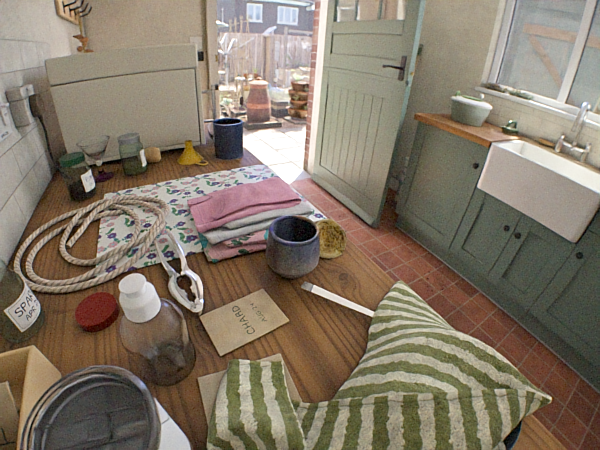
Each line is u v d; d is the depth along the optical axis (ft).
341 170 7.614
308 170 9.436
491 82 5.419
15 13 1.535
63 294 1.121
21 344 0.874
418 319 0.993
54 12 2.533
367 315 1.104
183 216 1.703
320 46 7.115
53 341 0.915
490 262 4.627
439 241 5.655
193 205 1.779
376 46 5.311
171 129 2.499
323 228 1.453
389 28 4.817
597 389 3.045
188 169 2.328
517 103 4.784
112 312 1.024
